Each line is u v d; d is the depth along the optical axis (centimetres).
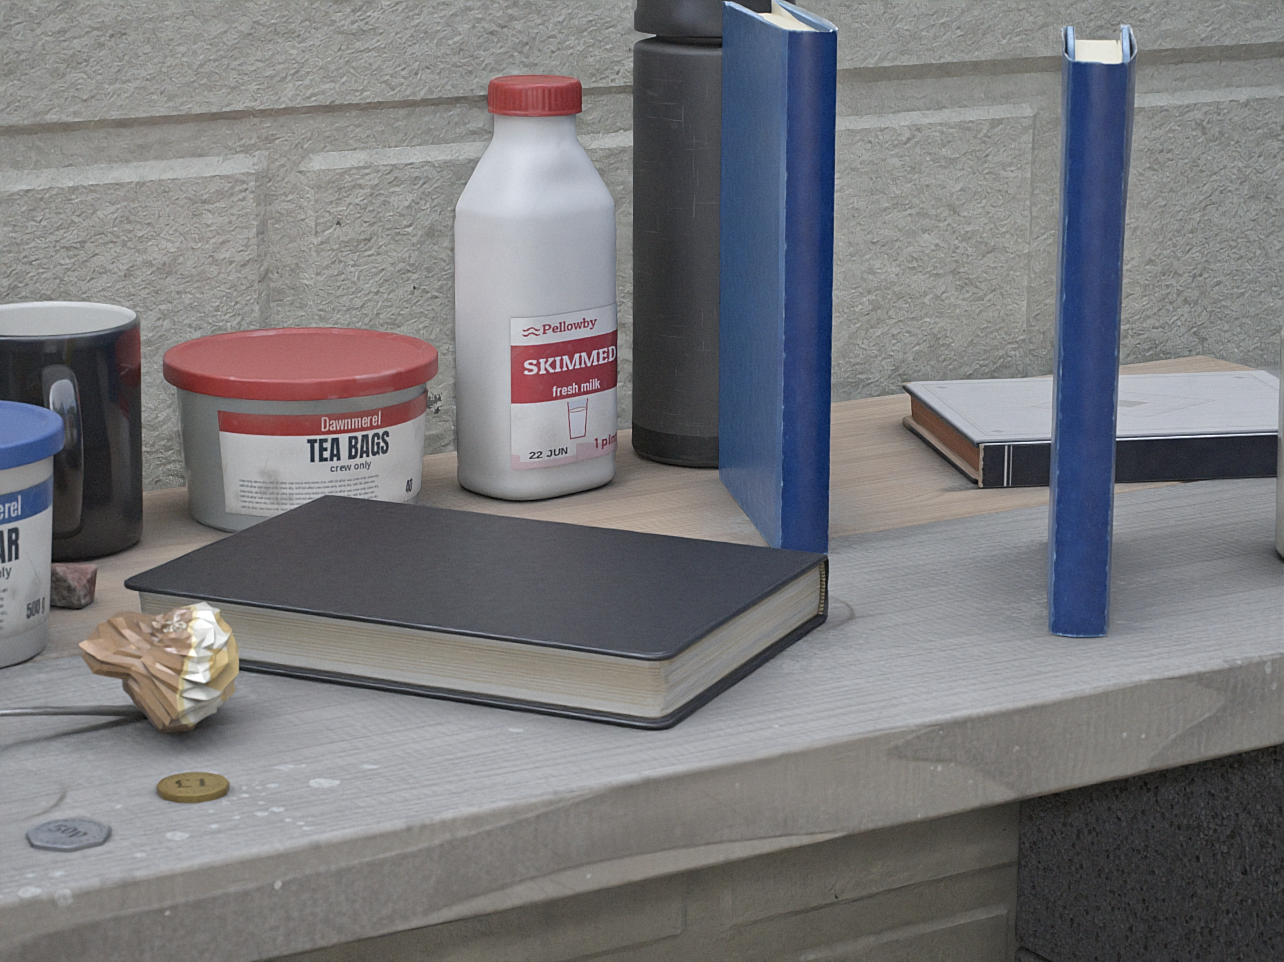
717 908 165.8
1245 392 151.6
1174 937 160.6
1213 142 172.4
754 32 130.0
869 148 160.4
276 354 135.5
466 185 137.5
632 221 153.9
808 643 117.1
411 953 156.0
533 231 135.2
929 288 164.3
